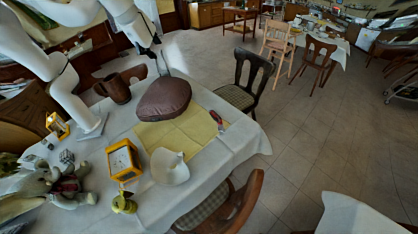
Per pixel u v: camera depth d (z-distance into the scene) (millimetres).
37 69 333
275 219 914
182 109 644
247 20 5557
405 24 2674
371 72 2523
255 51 3034
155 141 593
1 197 239
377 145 1184
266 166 1224
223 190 684
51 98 1468
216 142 578
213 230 429
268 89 2020
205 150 555
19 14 1786
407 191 839
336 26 2611
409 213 753
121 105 777
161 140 595
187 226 571
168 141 590
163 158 524
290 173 1157
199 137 599
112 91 694
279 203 994
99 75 2709
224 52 3034
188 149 560
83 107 561
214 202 645
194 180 472
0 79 1171
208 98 779
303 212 915
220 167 513
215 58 2828
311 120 1567
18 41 291
